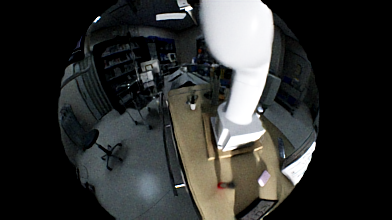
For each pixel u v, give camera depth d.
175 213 0.379
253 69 0.110
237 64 0.064
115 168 0.717
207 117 0.308
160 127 1.419
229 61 0.065
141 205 0.395
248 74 0.115
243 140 0.160
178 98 0.472
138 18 1.193
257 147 0.177
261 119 0.278
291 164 0.064
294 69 1.066
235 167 0.160
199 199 0.111
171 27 2.768
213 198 0.107
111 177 0.578
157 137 1.241
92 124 1.388
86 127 1.172
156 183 0.669
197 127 0.289
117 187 0.491
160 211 0.381
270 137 0.200
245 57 0.051
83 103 1.034
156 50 2.465
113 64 1.261
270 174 0.106
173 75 1.113
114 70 1.365
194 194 0.125
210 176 0.153
